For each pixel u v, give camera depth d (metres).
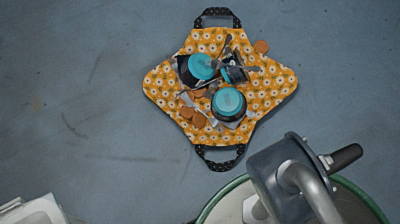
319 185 0.595
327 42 1.775
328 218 0.585
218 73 1.724
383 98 1.728
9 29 1.787
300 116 1.714
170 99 1.704
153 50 1.769
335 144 1.692
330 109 1.719
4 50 1.769
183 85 1.734
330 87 1.737
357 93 1.732
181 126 1.657
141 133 1.701
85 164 1.677
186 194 1.654
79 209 1.644
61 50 1.769
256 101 1.717
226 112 1.632
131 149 1.689
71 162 1.679
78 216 1.639
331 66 1.755
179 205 1.646
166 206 1.646
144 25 1.790
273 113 1.716
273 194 0.669
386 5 1.807
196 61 1.663
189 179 1.666
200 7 1.806
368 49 1.769
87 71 1.751
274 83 1.717
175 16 1.798
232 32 1.736
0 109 1.721
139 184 1.662
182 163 1.678
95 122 1.710
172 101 1.688
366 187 1.659
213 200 1.048
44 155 1.684
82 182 1.664
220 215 1.053
